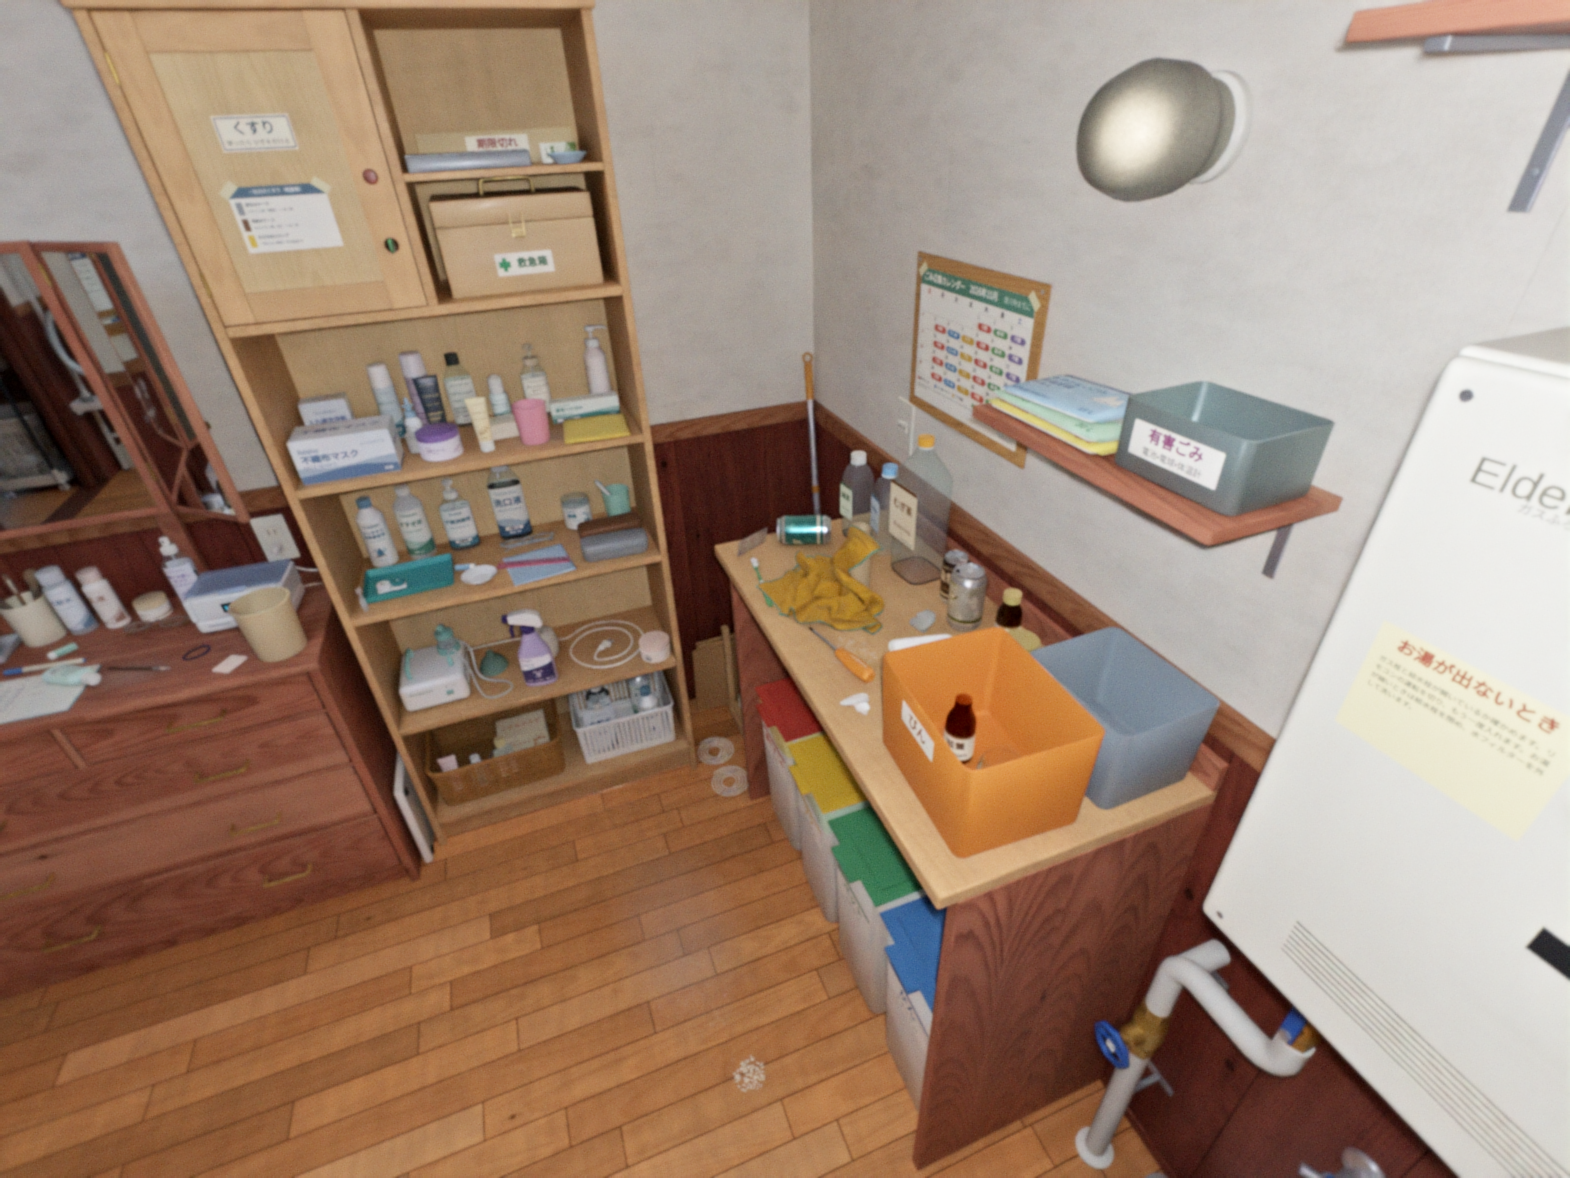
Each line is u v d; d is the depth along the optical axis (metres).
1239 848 0.724
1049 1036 1.294
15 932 1.644
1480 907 0.530
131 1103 1.547
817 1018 1.641
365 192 1.293
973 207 1.290
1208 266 0.897
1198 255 0.906
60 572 1.619
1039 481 1.288
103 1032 1.674
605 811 2.158
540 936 1.834
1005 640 1.109
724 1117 1.486
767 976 1.726
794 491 2.297
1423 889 0.565
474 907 1.908
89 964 1.781
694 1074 1.554
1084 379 1.060
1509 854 0.505
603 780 2.209
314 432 1.511
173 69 1.139
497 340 1.768
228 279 1.285
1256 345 0.862
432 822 2.023
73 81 1.332
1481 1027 0.547
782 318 2.017
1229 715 0.996
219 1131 1.498
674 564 2.273
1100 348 1.089
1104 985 1.267
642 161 1.713
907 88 1.394
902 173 1.474
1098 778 1.007
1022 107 1.127
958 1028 1.140
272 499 1.772
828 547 1.683
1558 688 0.459
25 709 1.450
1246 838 0.713
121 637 1.660
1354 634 0.571
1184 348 0.954
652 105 1.665
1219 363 0.912
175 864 1.701
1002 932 1.031
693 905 1.889
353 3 1.160
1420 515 0.509
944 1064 1.190
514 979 1.742
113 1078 1.590
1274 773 0.667
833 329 1.940
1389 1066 0.625
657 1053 1.592
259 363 1.461
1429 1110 0.600
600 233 1.619
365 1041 1.637
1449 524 0.494
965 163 1.284
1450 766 0.527
